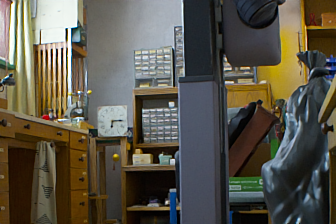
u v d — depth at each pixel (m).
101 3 4.973
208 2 1.654
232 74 4.478
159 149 4.895
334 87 1.219
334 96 1.317
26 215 3.816
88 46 5.024
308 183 2.035
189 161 1.687
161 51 4.599
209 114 1.662
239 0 1.549
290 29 4.607
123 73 4.965
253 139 3.045
